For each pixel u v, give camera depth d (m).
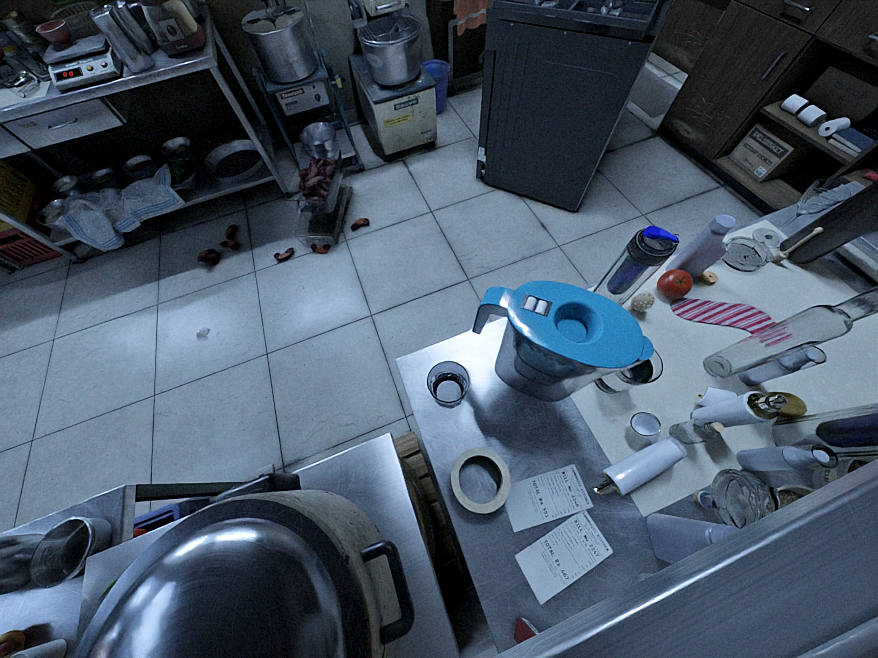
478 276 1.824
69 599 0.596
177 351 1.735
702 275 0.738
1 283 2.061
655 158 2.169
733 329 0.685
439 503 1.251
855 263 0.720
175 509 0.834
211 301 1.875
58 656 0.549
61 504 1.417
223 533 0.359
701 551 0.165
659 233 0.519
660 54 2.516
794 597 0.143
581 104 1.485
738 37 1.668
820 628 0.138
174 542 0.372
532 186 1.979
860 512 0.155
